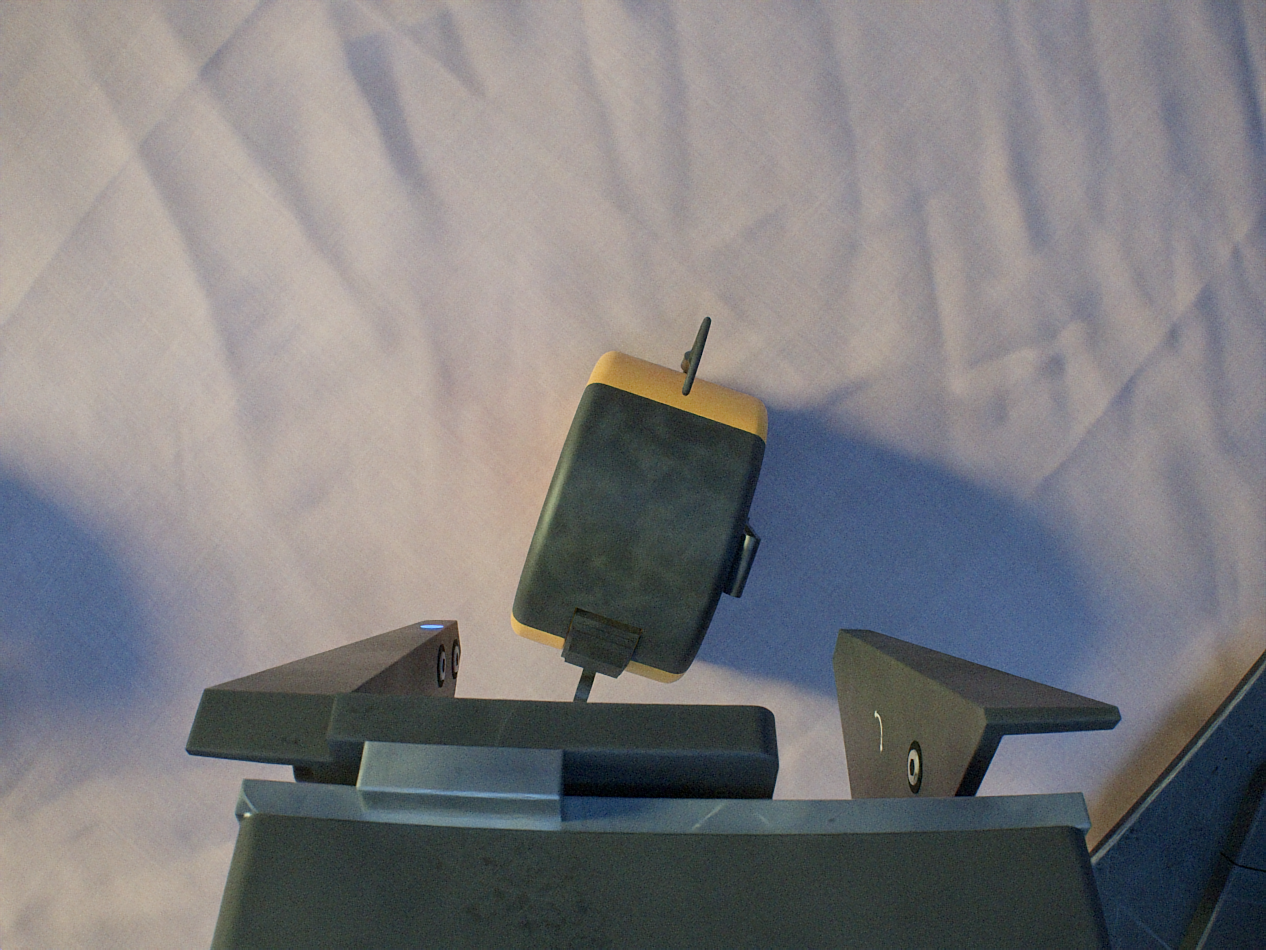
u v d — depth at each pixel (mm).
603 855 119
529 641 318
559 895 115
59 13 302
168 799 324
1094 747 321
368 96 305
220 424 313
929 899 115
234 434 314
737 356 311
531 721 127
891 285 309
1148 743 320
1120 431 312
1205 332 309
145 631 319
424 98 305
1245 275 307
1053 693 147
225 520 316
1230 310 308
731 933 112
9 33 303
